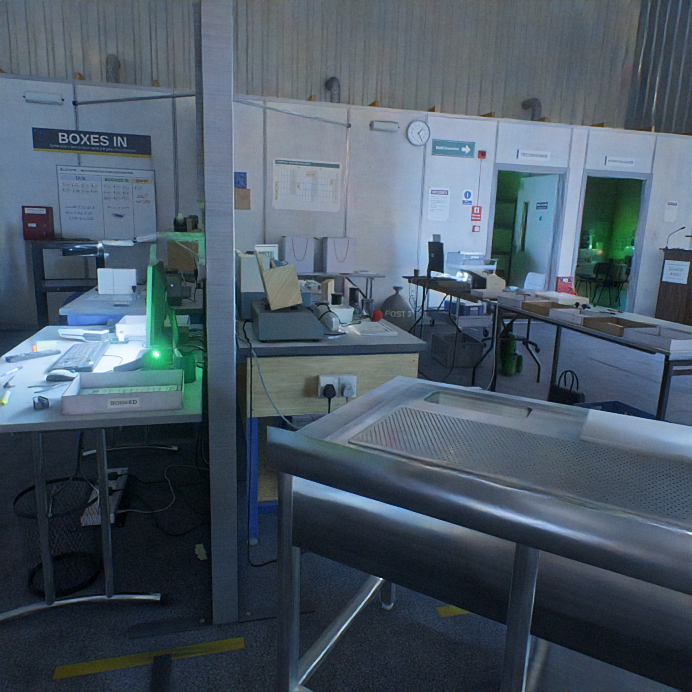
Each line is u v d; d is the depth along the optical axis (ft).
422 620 6.022
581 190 24.846
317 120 21.387
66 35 32.513
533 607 3.193
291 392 6.939
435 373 16.230
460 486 3.151
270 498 7.389
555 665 4.679
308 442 3.642
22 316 20.236
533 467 3.661
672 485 3.467
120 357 7.471
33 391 5.943
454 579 3.419
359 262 23.017
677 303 25.290
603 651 3.034
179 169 20.517
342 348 6.944
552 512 2.912
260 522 7.872
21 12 31.823
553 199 25.059
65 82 19.011
